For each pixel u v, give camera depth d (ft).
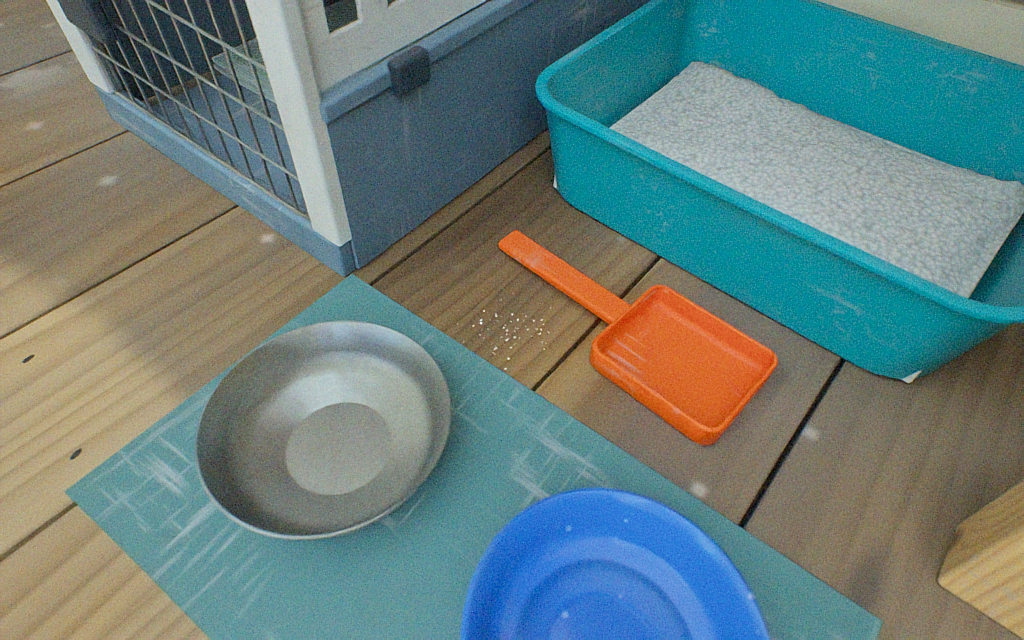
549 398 1.468
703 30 2.165
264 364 1.363
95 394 1.443
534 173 1.978
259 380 1.363
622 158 1.588
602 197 1.745
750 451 1.403
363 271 1.699
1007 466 1.406
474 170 1.883
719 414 1.445
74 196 1.836
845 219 1.678
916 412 1.480
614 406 1.460
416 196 1.721
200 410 1.413
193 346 1.530
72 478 1.323
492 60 1.692
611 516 1.173
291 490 1.276
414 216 1.759
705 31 2.168
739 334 1.513
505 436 1.392
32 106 2.081
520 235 1.707
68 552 1.234
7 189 1.844
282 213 1.671
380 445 1.348
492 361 1.528
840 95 2.026
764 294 1.578
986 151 1.868
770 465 1.385
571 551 1.189
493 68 1.712
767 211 1.386
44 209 1.799
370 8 1.331
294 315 1.598
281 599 1.178
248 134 2.001
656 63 2.096
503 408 1.436
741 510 1.320
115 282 1.647
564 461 1.360
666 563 1.168
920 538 1.301
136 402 1.433
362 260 1.674
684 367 1.523
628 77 2.005
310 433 1.361
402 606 1.174
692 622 1.127
